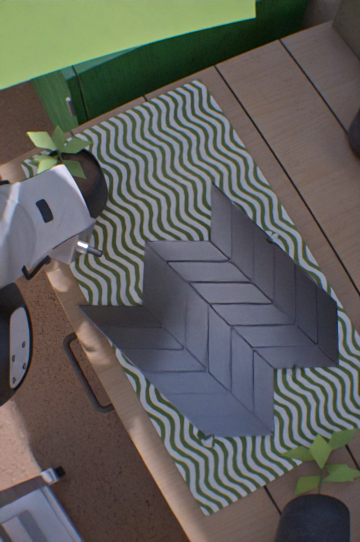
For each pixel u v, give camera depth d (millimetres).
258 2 828
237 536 672
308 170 788
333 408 711
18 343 482
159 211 769
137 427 704
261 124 804
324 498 571
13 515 1225
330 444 678
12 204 510
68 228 528
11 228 493
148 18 221
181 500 682
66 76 789
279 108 811
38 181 520
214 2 253
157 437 701
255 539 671
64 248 587
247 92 816
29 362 512
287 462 694
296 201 777
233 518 677
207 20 247
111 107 919
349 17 792
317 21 946
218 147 793
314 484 666
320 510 555
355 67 833
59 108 1112
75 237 582
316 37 845
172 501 682
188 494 684
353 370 723
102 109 911
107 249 756
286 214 771
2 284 474
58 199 523
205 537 671
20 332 484
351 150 798
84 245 590
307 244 763
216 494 684
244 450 698
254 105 811
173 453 696
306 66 830
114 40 206
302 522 545
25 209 521
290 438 702
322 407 711
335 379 720
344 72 830
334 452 698
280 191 780
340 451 699
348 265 757
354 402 713
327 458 697
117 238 760
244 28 884
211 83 819
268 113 809
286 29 947
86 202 692
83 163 706
